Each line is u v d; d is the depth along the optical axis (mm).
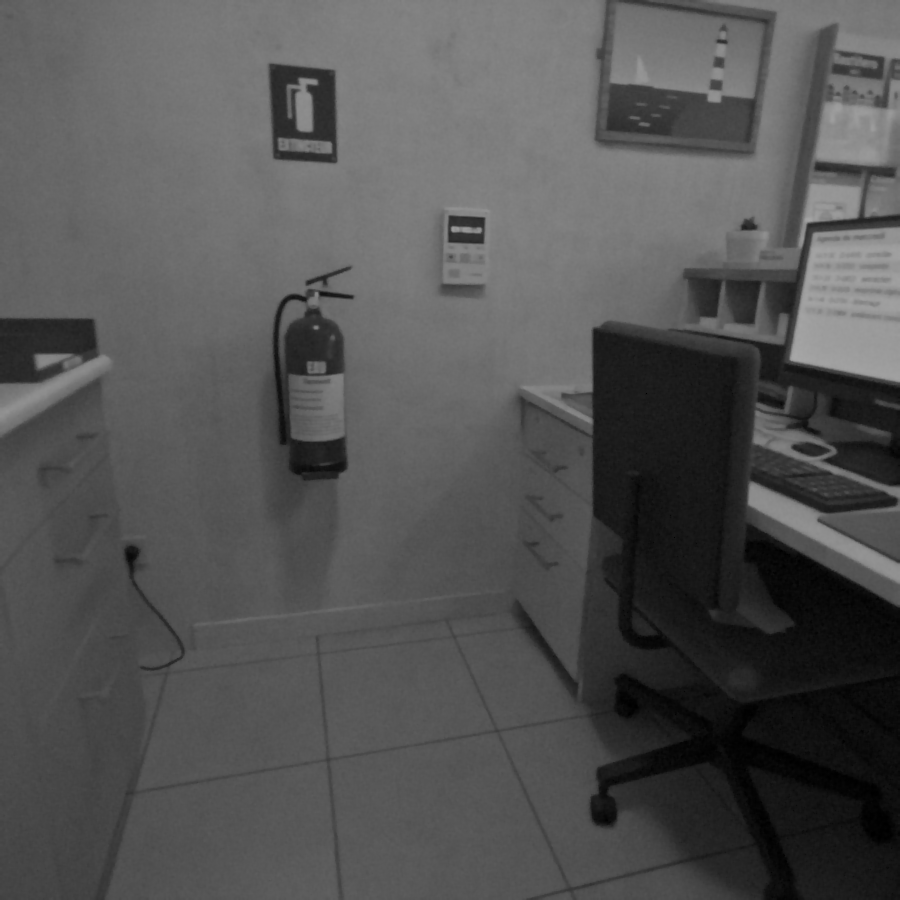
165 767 1333
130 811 1224
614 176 1663
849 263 1136
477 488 1827
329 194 1499
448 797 1276
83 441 980
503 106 1542
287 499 1690
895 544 764
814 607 1141
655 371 963
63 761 836
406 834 1190
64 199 1366
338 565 1784
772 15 1629
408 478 1762
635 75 1593
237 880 1093
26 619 745
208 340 1524
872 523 827
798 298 1257
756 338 1541
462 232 1579
